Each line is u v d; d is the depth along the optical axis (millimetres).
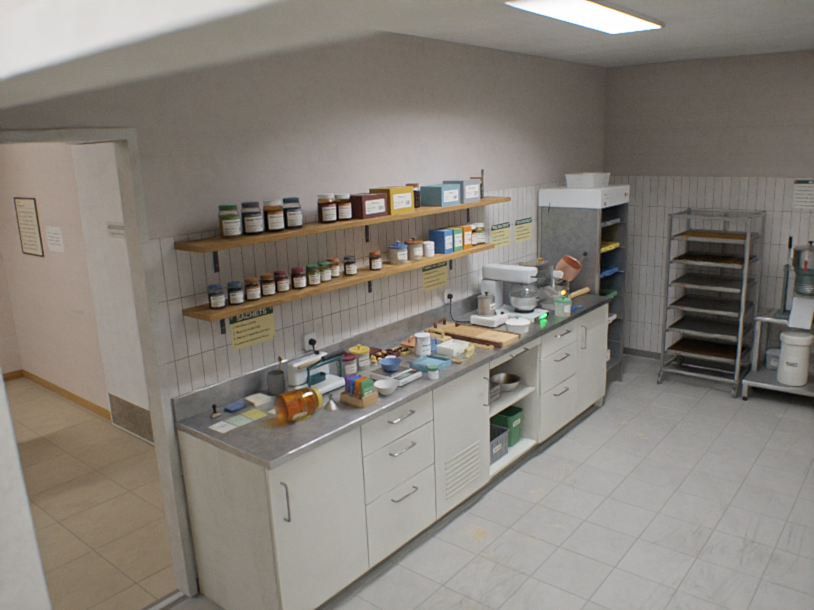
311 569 2766
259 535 2646
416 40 3838
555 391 4376
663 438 4520
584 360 4682
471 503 3805
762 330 5422
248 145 3026
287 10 339
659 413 4930
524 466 4215
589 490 3889
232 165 2973
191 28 374
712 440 4451
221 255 2988
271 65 3068
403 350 3738
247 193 3056
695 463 4148
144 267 2694
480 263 4652
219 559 2906
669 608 2865
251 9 332
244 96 2975
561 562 3229
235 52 475
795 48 4771
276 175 3173
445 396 3382
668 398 5205
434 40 3965
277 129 3143
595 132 5847
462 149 4321
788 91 4991
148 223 2693
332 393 3168
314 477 2715
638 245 6013
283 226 3033
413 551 3371
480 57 4354
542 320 4306
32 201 5309
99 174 4388
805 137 4983
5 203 5719
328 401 2982
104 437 4870
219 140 2904
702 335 5249
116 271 4508
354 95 3507
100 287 4717
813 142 4956
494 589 3052
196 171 2835
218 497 2793
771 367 5267
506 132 4710
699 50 4818
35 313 5772
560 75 5228
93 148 4371
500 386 4126
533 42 4240
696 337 5753
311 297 3449
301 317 3411
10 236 5795
